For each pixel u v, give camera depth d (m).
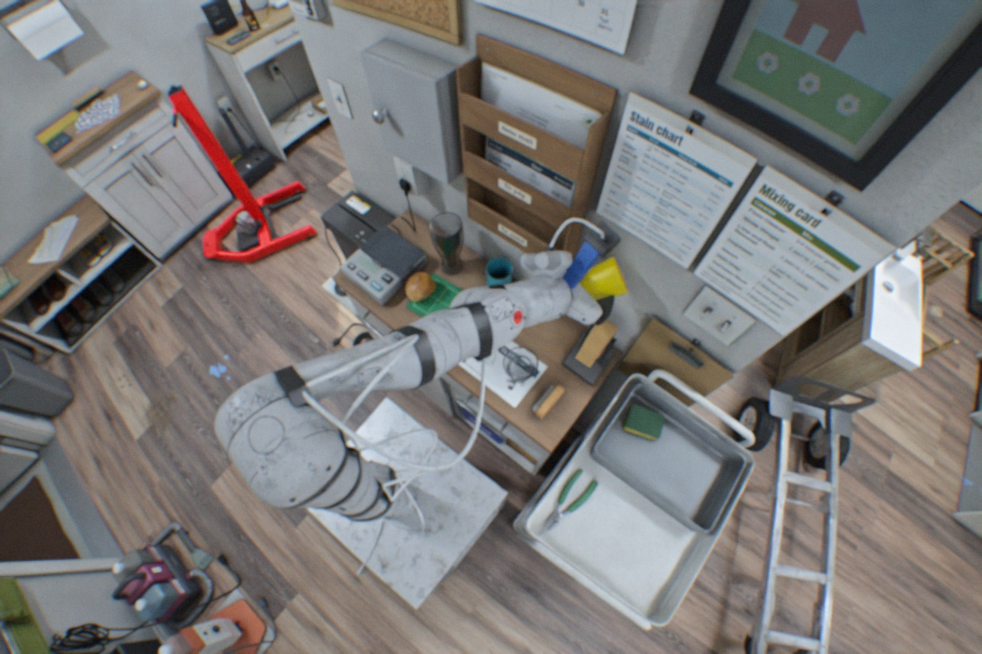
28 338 1.839
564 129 0.656
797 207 0.483
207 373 1.968
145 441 1.800
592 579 0.830
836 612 1.485
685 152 0.544
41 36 1.308
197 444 1.807
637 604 0.858
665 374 0.975
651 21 0.445
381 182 1.306
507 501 1.740
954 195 0.348
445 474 1.012
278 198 2.430
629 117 0.562
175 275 2.237
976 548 1.559
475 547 1.656
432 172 0.926
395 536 0.944
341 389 0.414
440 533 0.950
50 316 1.802
